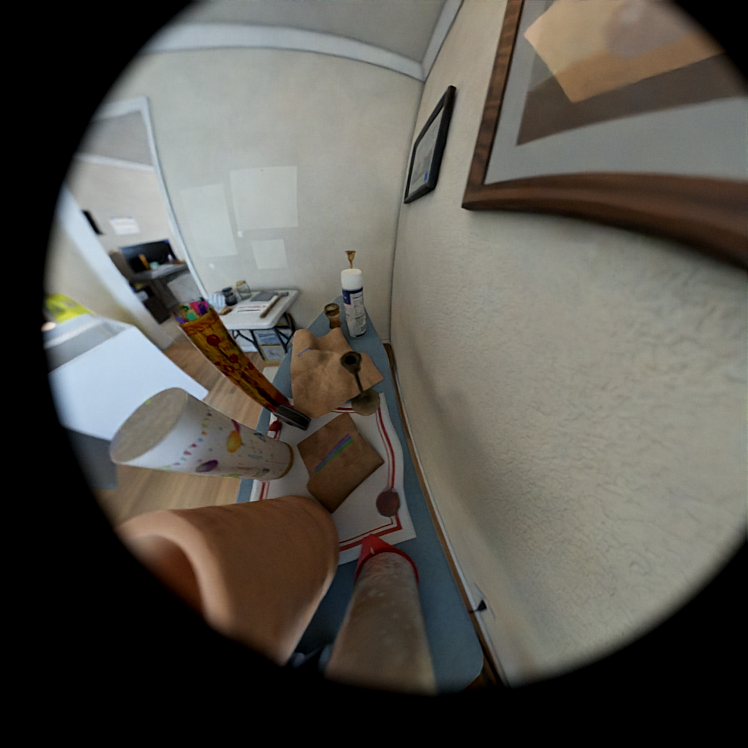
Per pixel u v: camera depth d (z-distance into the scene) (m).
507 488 0.123
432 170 0.298
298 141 0.388
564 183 0.067
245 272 0.616
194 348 0.540
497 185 0.132
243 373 0.118
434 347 0.383
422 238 0.448
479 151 0.139
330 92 0.282
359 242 0.905
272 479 0.088
